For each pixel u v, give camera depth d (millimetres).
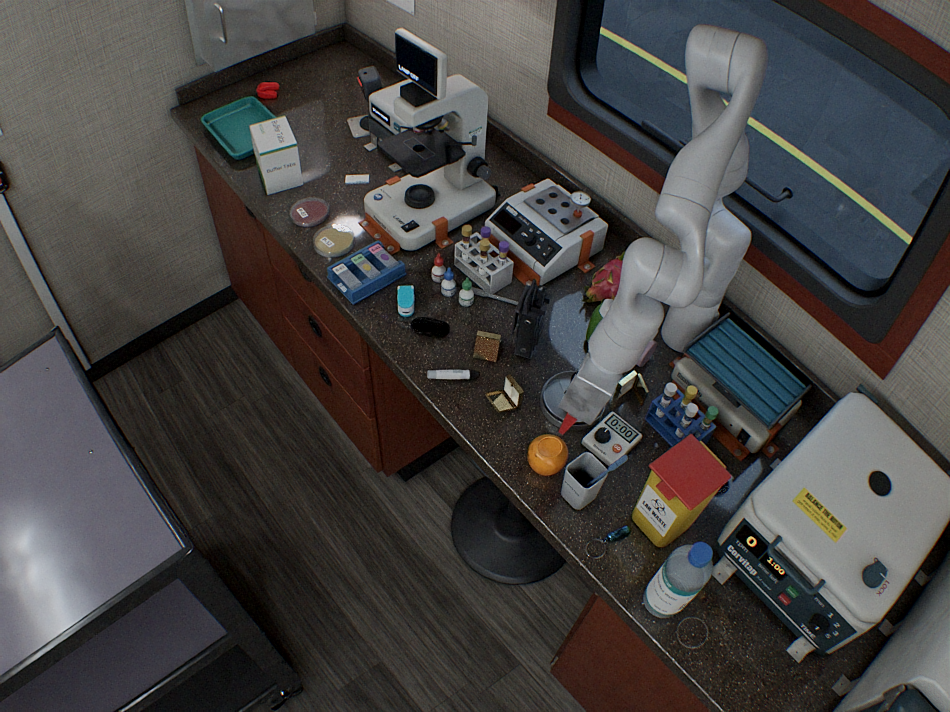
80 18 1545
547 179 1630
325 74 2037
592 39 1473
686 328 1399
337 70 2051
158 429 2341
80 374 1190
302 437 2349
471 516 2175
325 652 1933
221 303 2645
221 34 1772
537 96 1634
